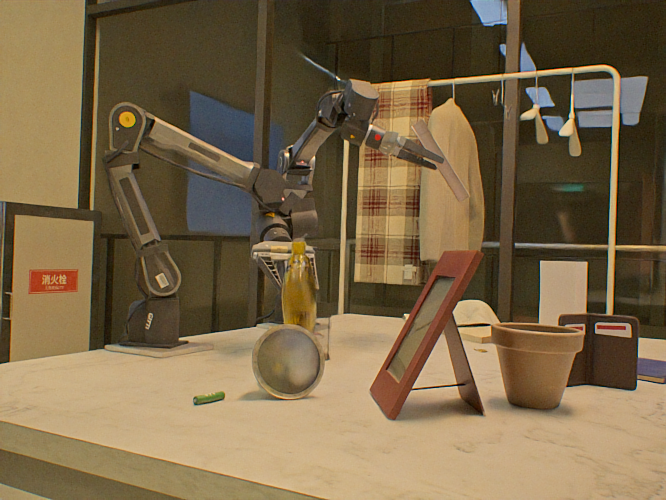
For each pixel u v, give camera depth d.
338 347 1.269
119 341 1.222
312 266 1.122
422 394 0.856
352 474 0.532
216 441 0.611
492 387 0.919
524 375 0.786
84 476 0.612
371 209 2.488
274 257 1.133
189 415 0.705
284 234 1.159
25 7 3.269
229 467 0.539
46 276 3.155
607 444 0.647
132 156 1.106
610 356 0.944
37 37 3.339
